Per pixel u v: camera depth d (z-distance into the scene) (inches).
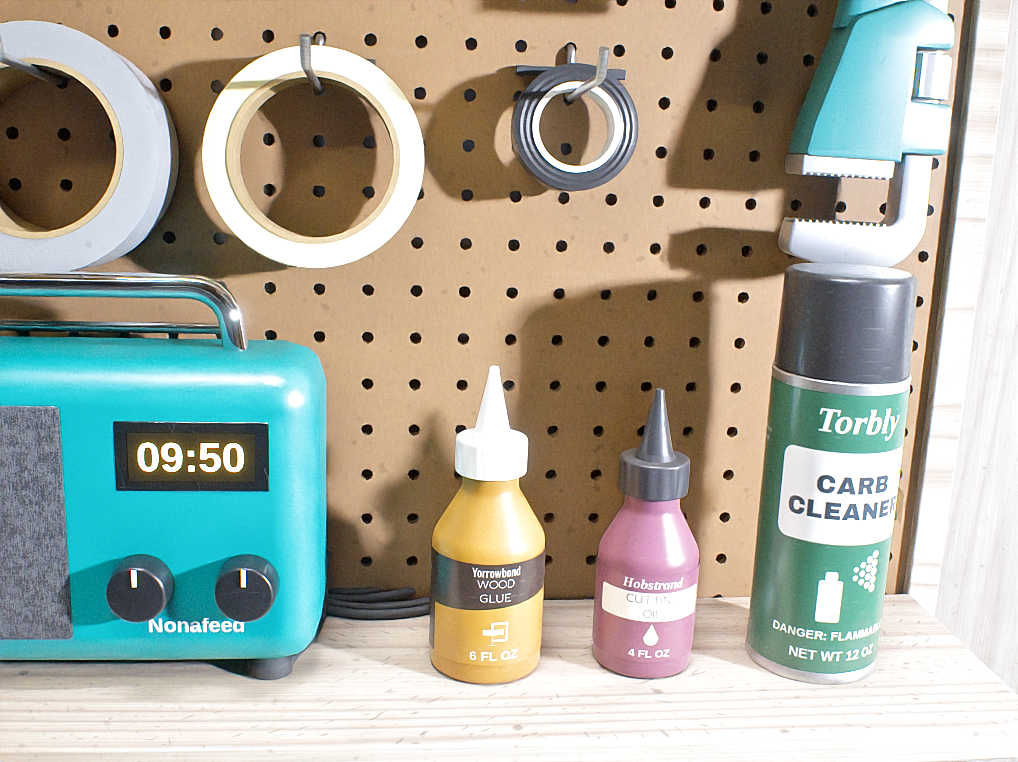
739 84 22.85
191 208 22.26
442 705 20.17
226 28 21.55
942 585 27.10
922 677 21.79
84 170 21.87
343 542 24.21
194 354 19.85
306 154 22.26
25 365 18.95
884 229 22.11
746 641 22.74
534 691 20.79
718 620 24.08
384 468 23.92
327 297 22.96
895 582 25.87
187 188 22.16
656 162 23.04
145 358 19.44
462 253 23.05
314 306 22.97
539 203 22.98
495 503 20.56
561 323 23.61
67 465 18.95
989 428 26.27
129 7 21.27
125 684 20.40
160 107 20.77
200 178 22.14
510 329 23.52
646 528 20.98
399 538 24.32
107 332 22.64
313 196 22.46
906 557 25.76
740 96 22.91
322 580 21.18
